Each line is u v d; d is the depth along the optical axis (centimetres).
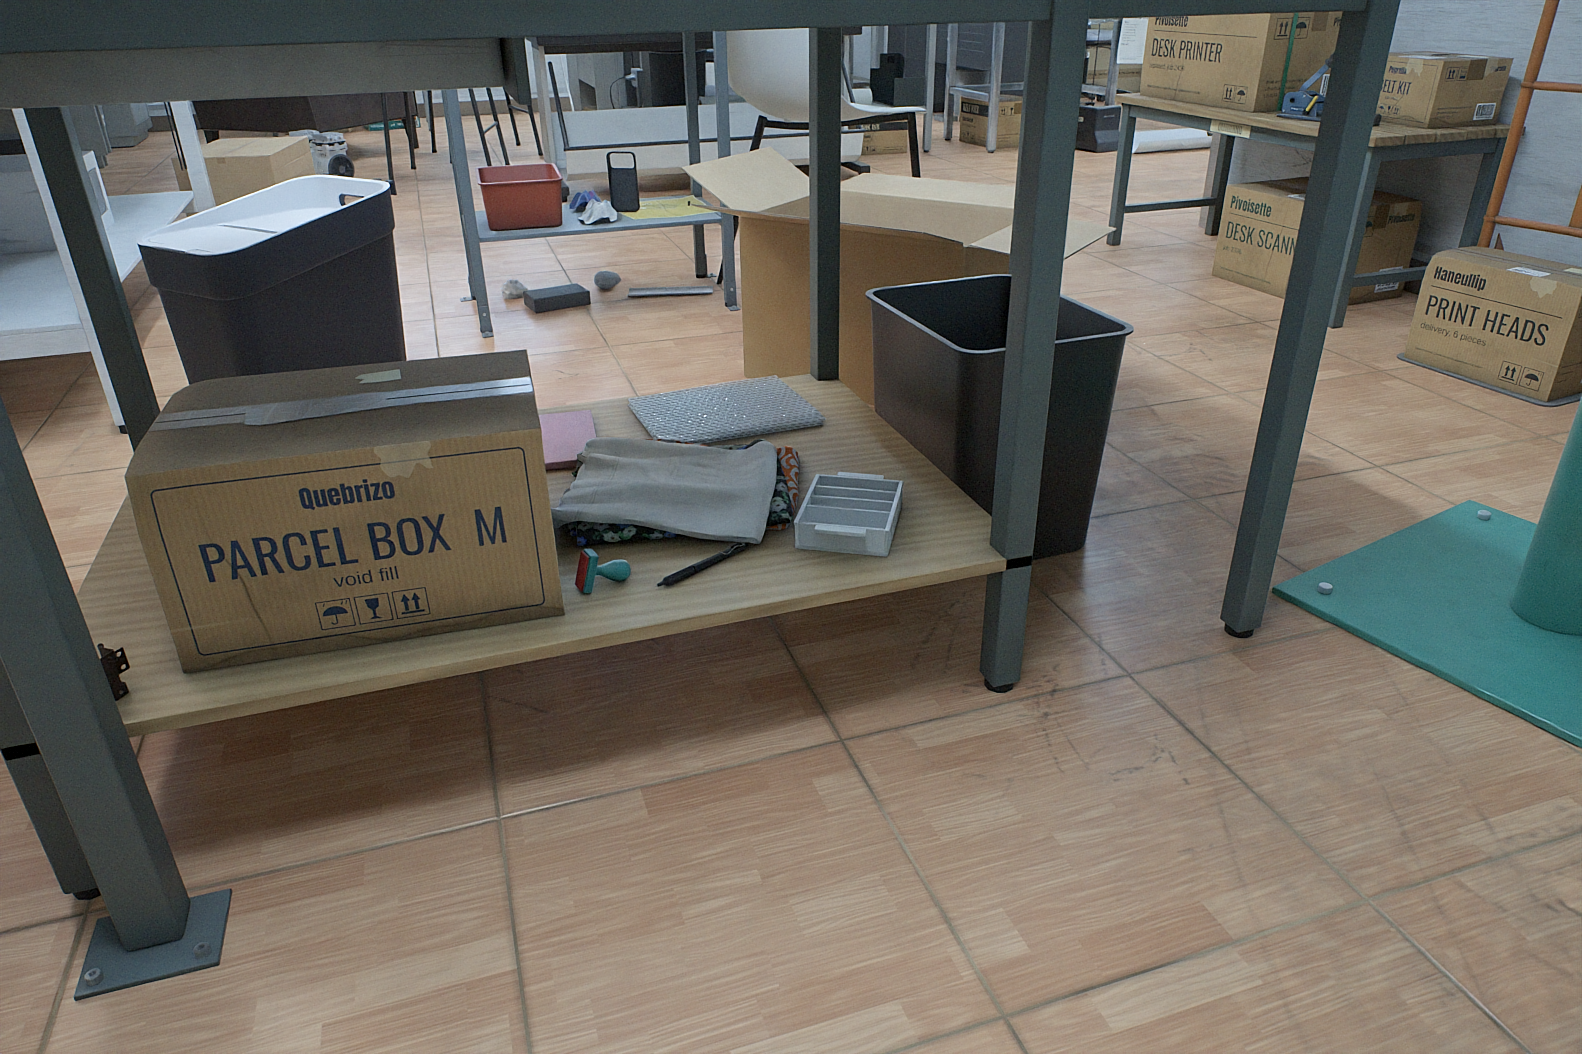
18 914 105.6
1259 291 298.6
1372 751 124.6
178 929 101.2
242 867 110.8
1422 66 254.2
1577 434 135.9
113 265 142.5
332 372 121.5
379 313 174.7
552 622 114.8
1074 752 125.1
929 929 102.4
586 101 589.5
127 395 147.7
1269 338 261.3
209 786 121.9
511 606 113.8
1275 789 119.1
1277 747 125.4
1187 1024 92.9
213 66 93.6
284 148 360.4
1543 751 124.1
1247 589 141.5
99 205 278.4
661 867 110.0
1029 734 128.2
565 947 101.1
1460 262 229.6
